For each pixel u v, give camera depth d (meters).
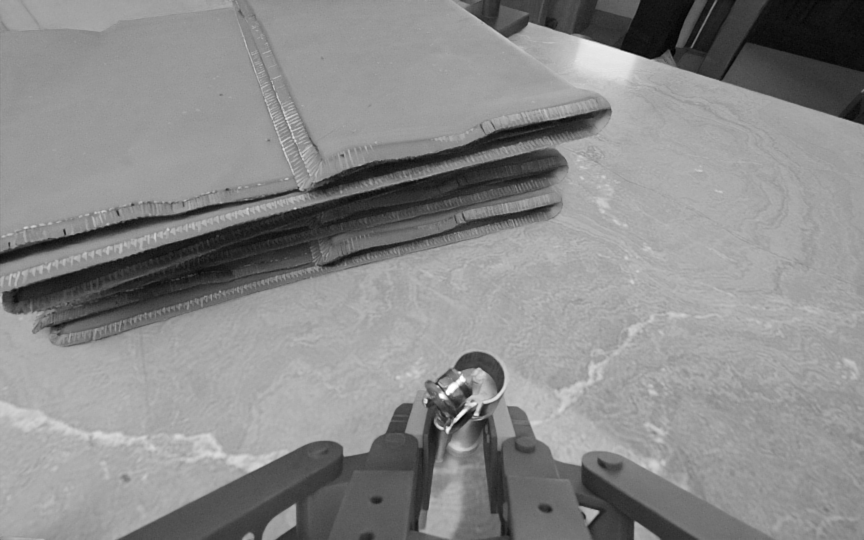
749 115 0.305
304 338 0.180
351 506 0.067
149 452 0.149
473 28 0.230
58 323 0.174
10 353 0.173
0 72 0.193
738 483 0.146
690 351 0.179
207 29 0.233
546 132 0.182
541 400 0.164
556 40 0.383
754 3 0.722
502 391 0.102
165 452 0.149
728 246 0.220
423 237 0.217
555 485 0.073
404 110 0.165
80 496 0.140
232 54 0.216
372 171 0.161
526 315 0.189
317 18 0.233
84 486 0.142
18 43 0.205
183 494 0.141
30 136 0.164
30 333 0.179
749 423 0.160
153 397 0.162
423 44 0.212
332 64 0.197
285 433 0.154
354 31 0.222
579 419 0.160
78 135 0.166
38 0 0.409
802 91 1.667
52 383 0.165
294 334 0.181
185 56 0.214
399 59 0.202
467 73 0.191
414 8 0.246
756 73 1.760
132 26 0.228
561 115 0.165
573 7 2.034
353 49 0.208
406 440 0.100
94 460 0.147
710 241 0.222
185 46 0.222
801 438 0.157
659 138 0.283
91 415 0.157
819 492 0.145
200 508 0.074
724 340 0.183
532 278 0.203
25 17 0.410
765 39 2.209
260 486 0.081
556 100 0.173
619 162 0.265
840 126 0.298
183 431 0.154
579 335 0.183
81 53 0.211
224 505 0.075
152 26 0.230
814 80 1.730
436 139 0.156
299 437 0.153
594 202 0.240
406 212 0.203
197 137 0.166
